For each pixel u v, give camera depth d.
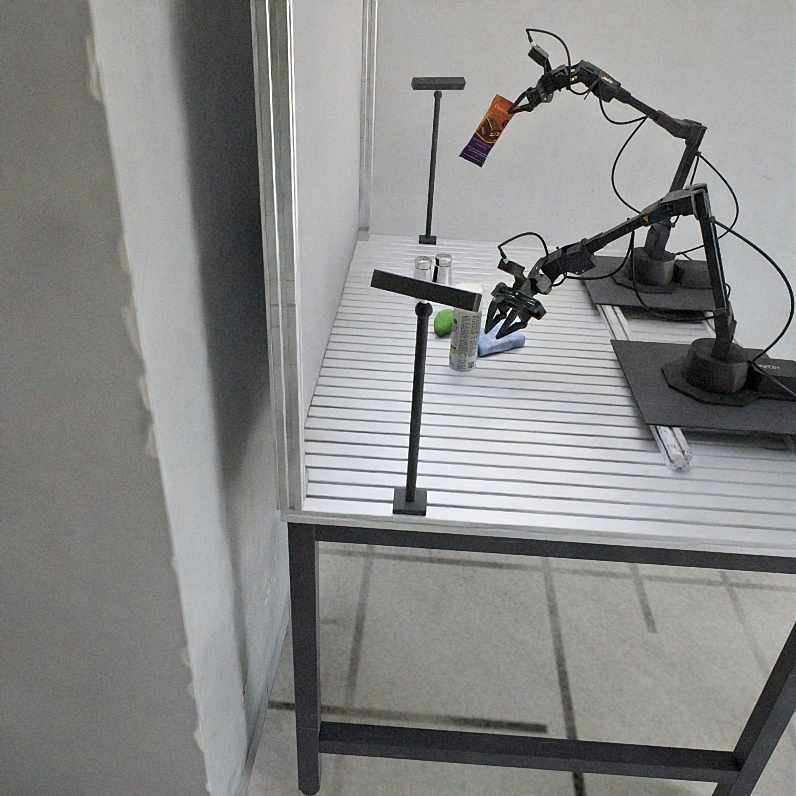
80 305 0.889
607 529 1.286
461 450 1.473
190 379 1.106
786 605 2.373
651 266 2.089
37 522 1.082
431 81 2.225
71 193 0.817
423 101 2.901
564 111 2.886
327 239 1.696
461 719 1.965
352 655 2.125
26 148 0.794
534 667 2.120
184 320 1.059
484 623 2.250
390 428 1.524
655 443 1.523
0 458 1.023
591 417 1.598
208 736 1.371
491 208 3.105
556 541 1.308
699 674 2.126
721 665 2.157
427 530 1.296
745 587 2.433
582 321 2.024
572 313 2.061
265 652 1.881
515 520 1.295
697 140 1.919
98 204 0.821
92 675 1.262
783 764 1.898
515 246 2.510
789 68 2.755
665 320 2.057
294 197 1.003
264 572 1.789
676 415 1.533
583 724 1.969
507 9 2.715
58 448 1.007
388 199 3.114
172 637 1.197
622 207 3.067
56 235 0.844
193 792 1.432
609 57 2.776
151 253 0.915
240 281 1.356
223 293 1.250
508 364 1.786
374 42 2.198
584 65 1.875
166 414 1.013
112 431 0.986
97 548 1.102
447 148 2.989
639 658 2.165
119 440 0.993
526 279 1.665
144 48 0.848
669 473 1.436
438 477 1.390
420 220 3.152
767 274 3.177
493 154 2.989
